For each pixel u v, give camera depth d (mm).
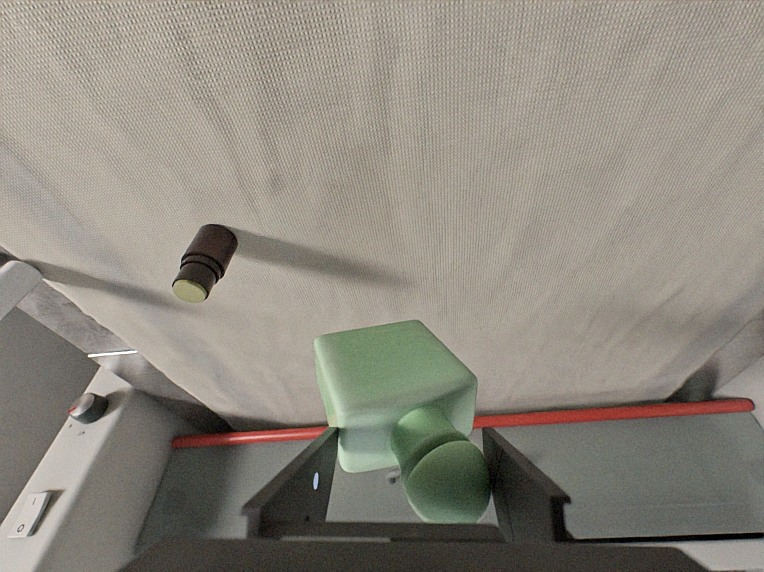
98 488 383
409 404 149
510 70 181
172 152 212
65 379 892
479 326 351
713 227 262
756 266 293
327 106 193
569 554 57
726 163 222
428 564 55
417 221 252
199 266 224
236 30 166
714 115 200
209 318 333
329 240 265
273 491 80
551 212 249
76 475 376
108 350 376
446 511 117
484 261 283
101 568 378
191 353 380
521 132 205
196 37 168
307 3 160
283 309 323
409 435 141
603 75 183
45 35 167
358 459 153
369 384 159
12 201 235
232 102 190
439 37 169
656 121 202
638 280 305
